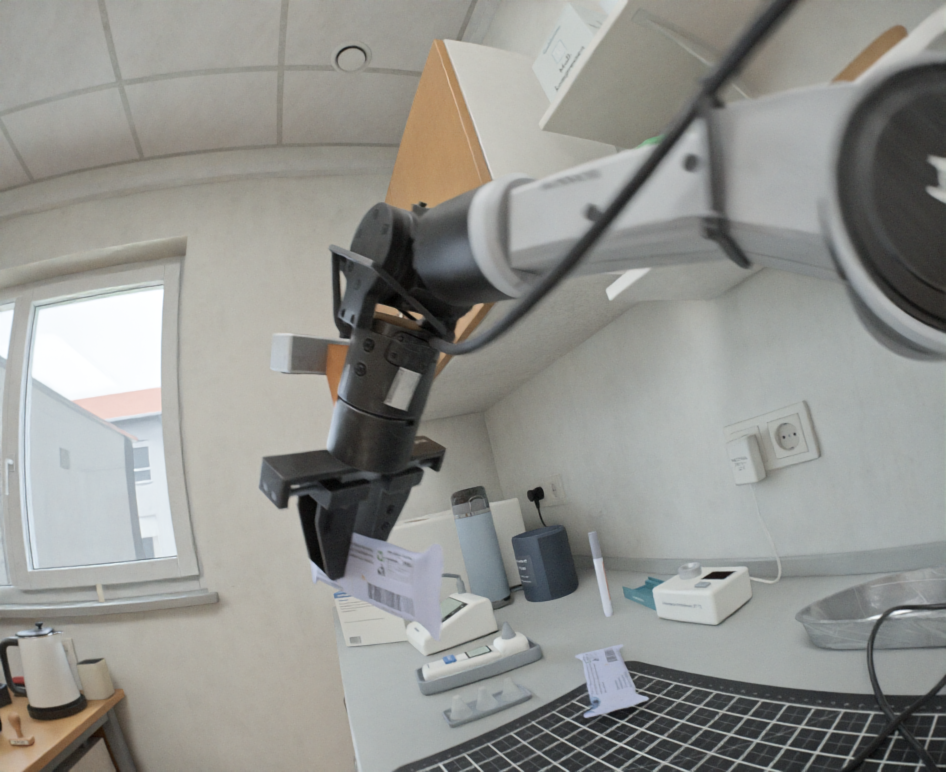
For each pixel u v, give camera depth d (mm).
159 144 1249
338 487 248
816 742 178
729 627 422
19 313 1024
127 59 860
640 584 717
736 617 441
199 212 1321
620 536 885
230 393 1205
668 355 714
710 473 652
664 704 313
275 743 922
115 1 656
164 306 1275
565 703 371
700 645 408
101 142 1096
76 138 1014
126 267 1269
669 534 748
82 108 922
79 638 792
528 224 161
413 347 245
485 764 289
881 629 231
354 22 1087
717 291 573
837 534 440
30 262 1007
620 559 848
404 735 365
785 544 519
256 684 970
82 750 551
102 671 733
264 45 1056
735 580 466
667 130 99
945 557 280
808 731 193
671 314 695
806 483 488
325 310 1398
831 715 195
